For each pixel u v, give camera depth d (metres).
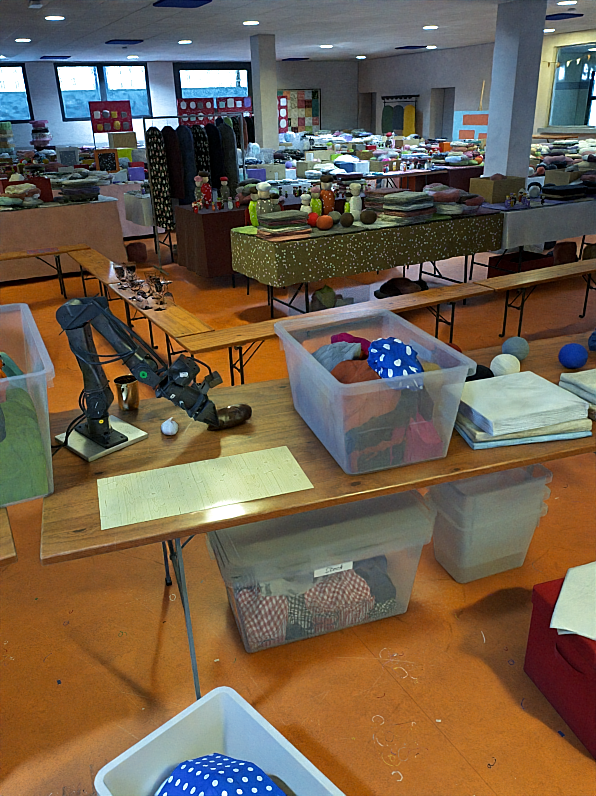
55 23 9.524
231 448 1.866
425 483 1.685
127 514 1.575
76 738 1.885
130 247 7.732
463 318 5.411
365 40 13.716
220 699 1.679
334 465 1.758
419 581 2.454
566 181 6.368
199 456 1.829
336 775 1.754
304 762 1.487
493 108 7.222
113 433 1.924
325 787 1.431
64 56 14.657
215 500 1.618
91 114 15.550
